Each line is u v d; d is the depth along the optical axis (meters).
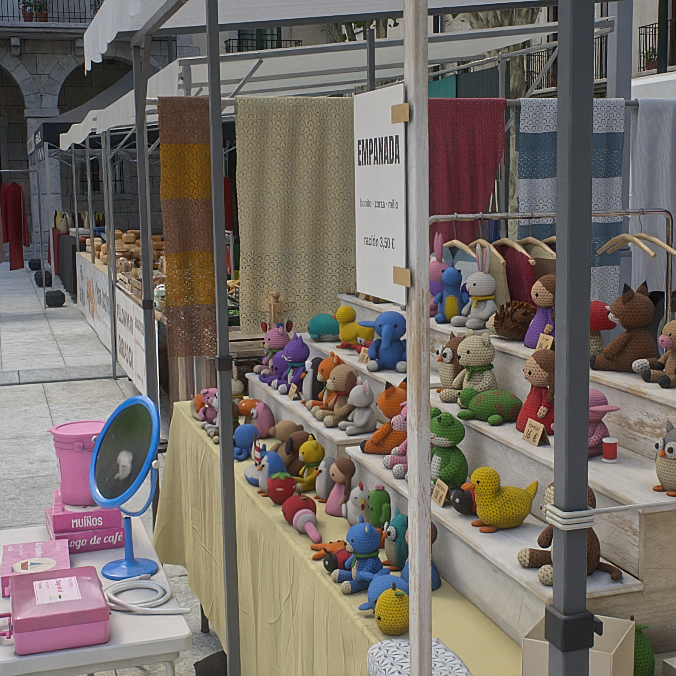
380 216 1.564
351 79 8.358
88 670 2.743
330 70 6.839
